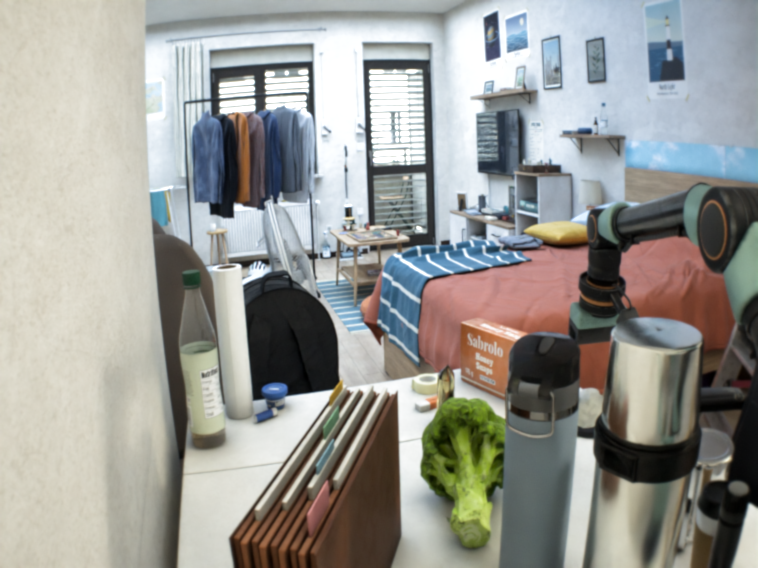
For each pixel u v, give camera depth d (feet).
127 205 2.539
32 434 1.039
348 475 1.716
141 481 2.229
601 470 1.537
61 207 1.424
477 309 7.351
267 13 21.096
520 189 16.343
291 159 16.662
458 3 21.214
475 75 20.714
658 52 11.176
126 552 1.731
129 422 2.156
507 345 3.554
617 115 13.011
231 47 20.928
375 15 22.290
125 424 2.071
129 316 2.414
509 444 1.886
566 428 1.790
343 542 1.550
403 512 2.557
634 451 1.419
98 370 1.735
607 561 1.510
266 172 16.771
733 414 8.219
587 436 3.048
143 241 3.001
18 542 0.850
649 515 1.417
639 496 1.421
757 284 1.205
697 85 10.142
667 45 10.841
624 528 1.459
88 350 1.630
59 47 1.373
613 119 13.191
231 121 15.894
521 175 16.286
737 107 9.114
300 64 22.172
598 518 1.548
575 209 15.317
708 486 1.802
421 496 2.675
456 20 21.799
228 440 3.267
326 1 20.121
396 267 10.303
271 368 4.701
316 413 3.606
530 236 11.195
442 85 23.529
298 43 21.649
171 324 3.983
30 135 1.151
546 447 1.790
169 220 20.890
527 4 16.468
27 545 0.892
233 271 3.398
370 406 2.197
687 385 1.361
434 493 2.693
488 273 9.181
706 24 9.551
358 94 22.624
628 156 12.698
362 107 22.752
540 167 15.366
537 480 1.816
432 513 2.535
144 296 2.907
